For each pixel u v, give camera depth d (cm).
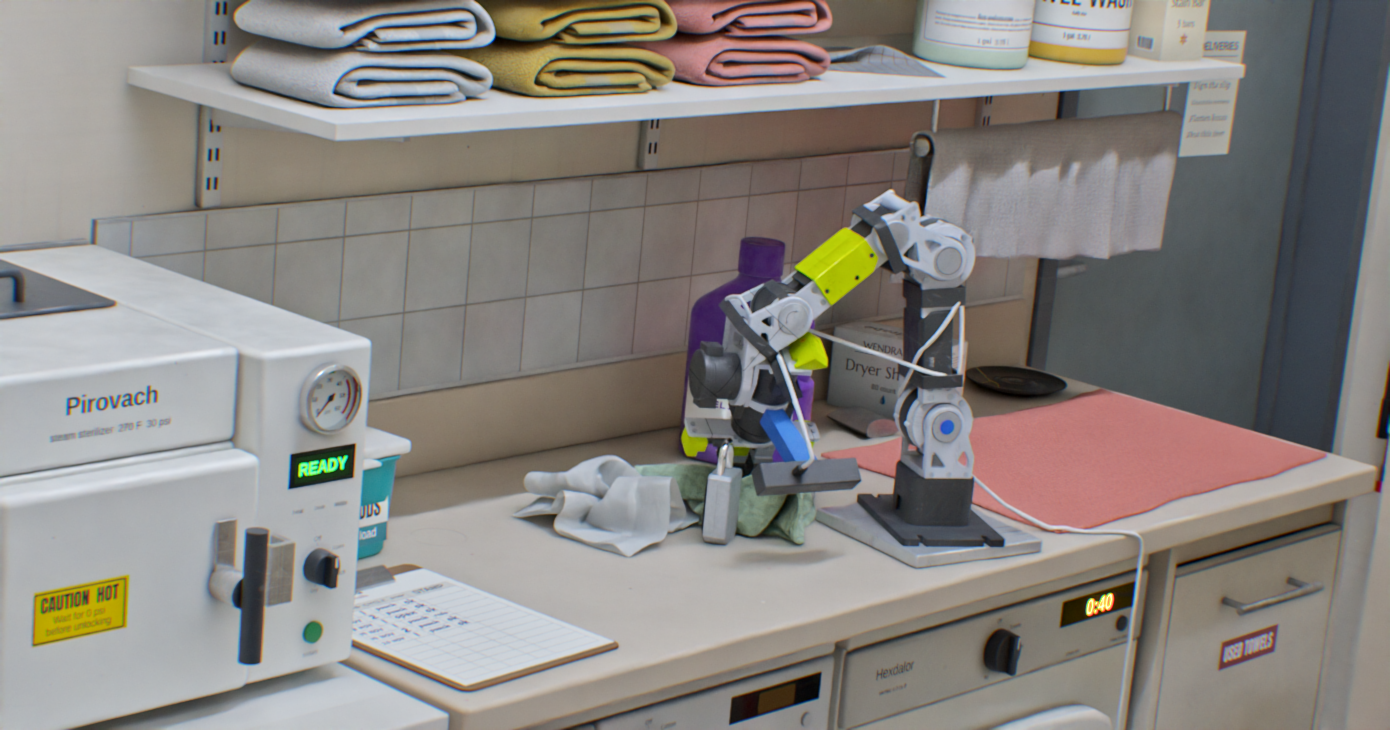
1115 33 379.9
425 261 339.4
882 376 391.8
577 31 307.9
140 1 302.1
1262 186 500.1
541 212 351.7
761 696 311.8
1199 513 360.8
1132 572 362.0
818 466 320.8
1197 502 365.4
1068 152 379.7
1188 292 490.2
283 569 264.7
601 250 361.1
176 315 271.9
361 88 288.5
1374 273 507.8
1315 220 504.6
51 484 246.9
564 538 325.3
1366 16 493.3
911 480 334.0
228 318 272.7
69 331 262.1
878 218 324.3
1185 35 393.3
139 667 256.4
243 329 269.0
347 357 268.3
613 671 284.5
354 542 274.4
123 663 255.0
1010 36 365.0
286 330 270.2
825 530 338.0
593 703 283.1
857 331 392.8
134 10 301.8
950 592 323.9
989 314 423.7
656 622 299.8
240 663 258.7
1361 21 494.1
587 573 313.7
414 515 328.5
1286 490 375.6
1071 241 382.9
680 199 369.8
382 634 286.5
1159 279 482.6
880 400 392.4
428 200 337.5
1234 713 384.5
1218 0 476.4
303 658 272.9
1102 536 346.4
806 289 323.3
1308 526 398.8
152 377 255.7
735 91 325.2
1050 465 374.9
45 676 248.9
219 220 315.3
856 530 335.1
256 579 256.6
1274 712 392.7
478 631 290.1
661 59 318.0
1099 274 469.0
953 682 337.2
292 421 265.1
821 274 323.1
